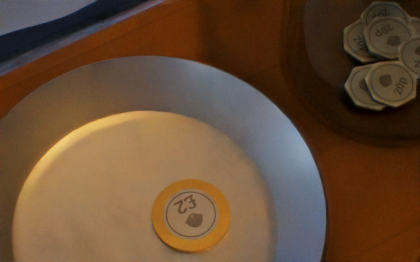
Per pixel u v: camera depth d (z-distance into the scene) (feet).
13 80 1.361
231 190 1.271
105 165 1.287
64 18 2.021
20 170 1.270
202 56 1.378
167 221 1.242
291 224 1.230
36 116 1.283
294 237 1.219
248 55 1.378
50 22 2.009
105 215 1.255
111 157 1.292
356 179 1.292
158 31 1.397
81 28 2.146
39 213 1.256
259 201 1.264
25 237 1.241
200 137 1.305
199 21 1.404
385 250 1.246
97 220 1.252
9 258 1.219
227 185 1.274
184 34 1.394
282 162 1.261
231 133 1.299
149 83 1.311
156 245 1.237
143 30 1.398
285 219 1.239
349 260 1.240
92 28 2.153
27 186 1.270
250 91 1.284
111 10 2.167
